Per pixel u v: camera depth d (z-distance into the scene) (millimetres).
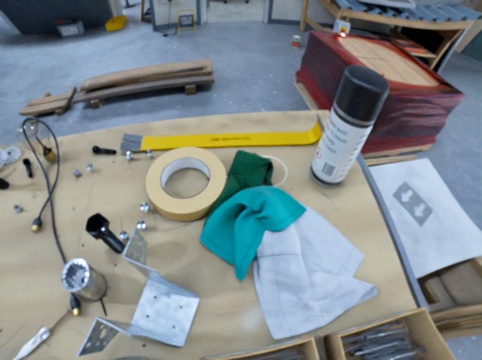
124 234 320
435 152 1564
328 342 241
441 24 1930
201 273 310
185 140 448
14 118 1665
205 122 489
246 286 302
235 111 1694
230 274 311
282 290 288
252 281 306
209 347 249
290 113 516
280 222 319
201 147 442
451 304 858
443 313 638
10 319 246
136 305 274
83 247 316
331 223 361
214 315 276
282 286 288
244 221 334
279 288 291
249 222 321
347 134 307
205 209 348
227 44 2415
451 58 2935
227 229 340
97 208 359
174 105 1725
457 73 2590
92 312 259
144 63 2156
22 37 2887
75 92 1888
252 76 1998
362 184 408
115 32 2849
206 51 2295
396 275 305
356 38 1556
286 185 402
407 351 223
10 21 2848
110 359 227
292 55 2309
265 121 496
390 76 1219
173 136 454
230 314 278
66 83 2006
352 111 279
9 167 401
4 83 2030
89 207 359
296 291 270
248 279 308
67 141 451
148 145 437
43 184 380
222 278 307
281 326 264
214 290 297
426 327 227
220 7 3442
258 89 1876
